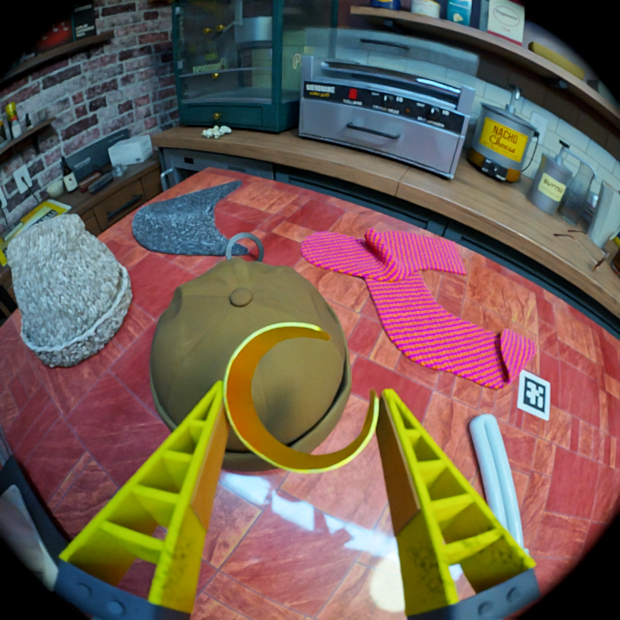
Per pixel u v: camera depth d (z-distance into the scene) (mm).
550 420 262
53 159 813
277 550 192
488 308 388
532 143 678
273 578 172
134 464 232
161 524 70
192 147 768
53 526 143
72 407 260
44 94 576
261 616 143
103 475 217
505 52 429
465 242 586
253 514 215
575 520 157
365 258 439
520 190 649
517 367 300
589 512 154
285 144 675
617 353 323
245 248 437
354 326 359
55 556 119
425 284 408
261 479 238
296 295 235
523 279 441
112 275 330
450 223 572
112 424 257
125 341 329
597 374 298
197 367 196
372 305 383
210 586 160
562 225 543
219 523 206
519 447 245
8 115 448
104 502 198
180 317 219
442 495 75
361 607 150
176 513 56
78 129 849
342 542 198
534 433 254
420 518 61
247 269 245
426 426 274
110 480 215
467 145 848
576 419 255
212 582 163
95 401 271
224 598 153
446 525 69
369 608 148
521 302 401
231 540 195
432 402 292
